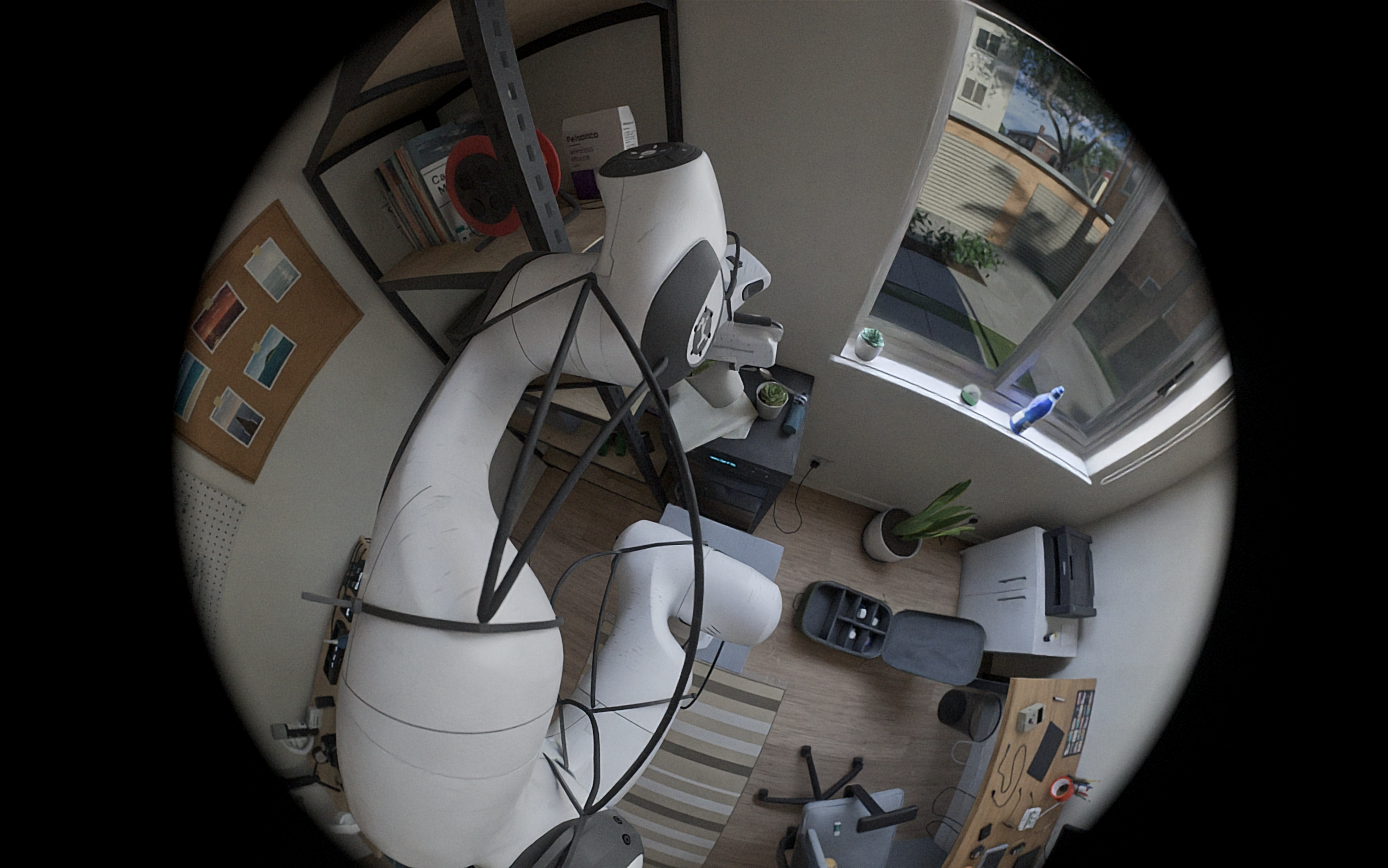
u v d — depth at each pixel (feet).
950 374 2.563
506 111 0.467
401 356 2.226
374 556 0.248
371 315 1.712
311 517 1.433
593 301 0.488
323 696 0.970
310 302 1.020
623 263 0.464
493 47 0.256
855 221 1.574
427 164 1.006
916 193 1.456
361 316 1.585
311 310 1.058
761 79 0.943
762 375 2.958
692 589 1.088
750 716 3.578
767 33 0.664
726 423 2.676
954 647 2.765
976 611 3.492
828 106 0.976
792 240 1.900
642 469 3.142
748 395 2.874
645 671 0.787
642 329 0.491
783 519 5.091
